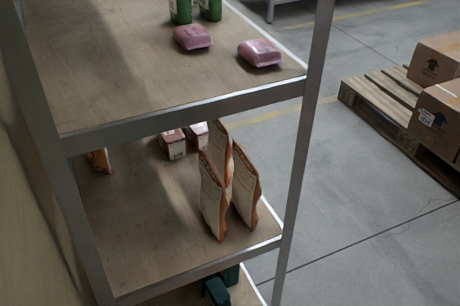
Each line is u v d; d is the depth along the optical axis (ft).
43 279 1.700
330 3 2.120
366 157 7.150
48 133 1.881
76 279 2.902
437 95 6.349
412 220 6.040
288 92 2.396
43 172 2.795
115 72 2.424
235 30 2.903
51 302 1.728
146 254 3.258
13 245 1.358
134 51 2.639
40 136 1.873
